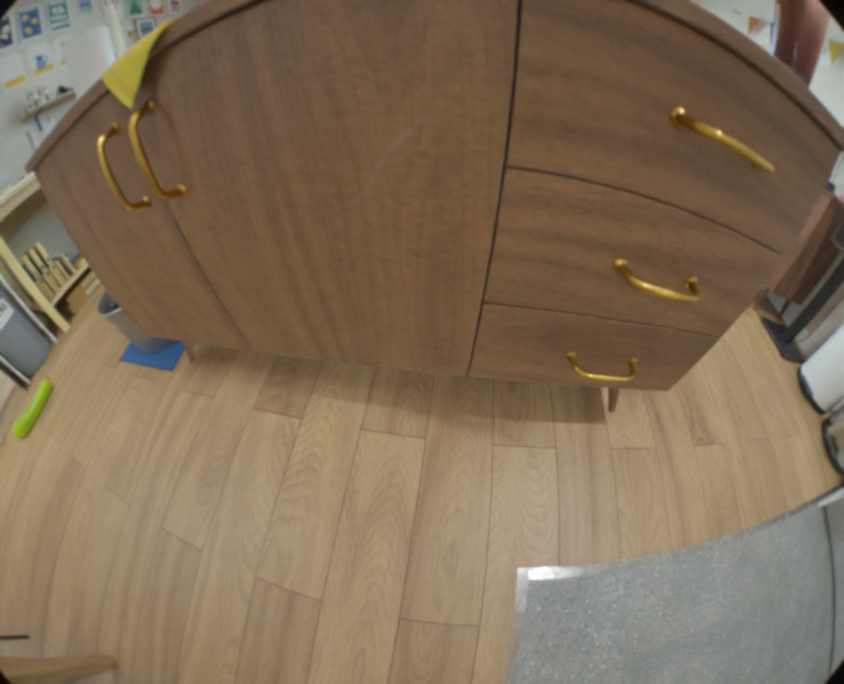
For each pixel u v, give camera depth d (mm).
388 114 214
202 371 788
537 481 581
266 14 130
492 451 634
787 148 103
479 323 418
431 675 330
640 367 436
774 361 725
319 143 240
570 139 203
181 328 554
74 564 324
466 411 702
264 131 228
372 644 373
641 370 442
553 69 158
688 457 561
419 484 592
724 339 819
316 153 249
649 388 482
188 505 527
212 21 123
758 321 888
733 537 386
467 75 177
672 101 141
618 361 433
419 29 149
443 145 233
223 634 344
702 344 361
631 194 227
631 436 625
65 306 1023
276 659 330
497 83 179
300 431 672
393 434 669
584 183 233
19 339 636
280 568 464
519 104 190
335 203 295
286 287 410
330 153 248
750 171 149
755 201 168
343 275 379
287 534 513
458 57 166
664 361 412
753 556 328
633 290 318
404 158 248
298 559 481
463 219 293
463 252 327
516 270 334
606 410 679
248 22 133
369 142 237
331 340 501
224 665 294
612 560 443
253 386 754
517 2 118
